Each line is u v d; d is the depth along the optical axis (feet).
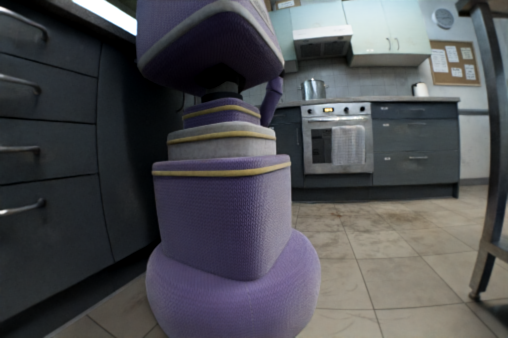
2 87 0.716
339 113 4.734
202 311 1.064
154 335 1.222
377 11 4.684
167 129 2.487
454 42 4.518
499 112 0.867
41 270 0.918
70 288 1.227
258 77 1.979
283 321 1.110
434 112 3.900
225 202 1.241
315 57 6.530
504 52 3.750
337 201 5.253
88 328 1.137
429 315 1.053
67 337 0.980
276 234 1.530
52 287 0.963
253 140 1.455
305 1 6.393
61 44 1.057
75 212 1.269
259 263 1.283
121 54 1.675
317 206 5.022
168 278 1.290
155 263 1.505
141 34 1.380
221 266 1.309
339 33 4.880
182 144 1.544
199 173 1.308
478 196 3.588
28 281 0.812
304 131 5.091
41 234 0.971
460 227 2.334
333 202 5.255
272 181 1.445
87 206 1.385
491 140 0.974
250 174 1.208
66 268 1.109
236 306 1.077
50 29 0.941
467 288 1.145
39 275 0.895
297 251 1.645
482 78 4.293
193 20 1.106
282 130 5.423
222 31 1.164
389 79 5.720
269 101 2.550
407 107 4.178
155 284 1.293
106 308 1.438
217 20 1.089
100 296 1.501
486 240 0.986
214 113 1.522
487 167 4.542
